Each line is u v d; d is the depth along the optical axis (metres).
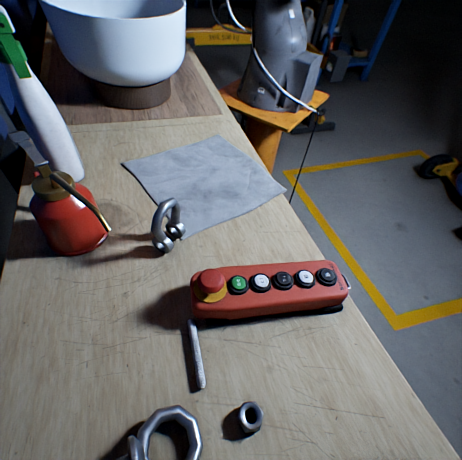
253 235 0.483
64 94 0.745
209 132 0.688
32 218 0.473
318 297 0.374
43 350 0.343
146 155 0.609
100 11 0.757
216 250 0.456
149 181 0.553
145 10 0.770
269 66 0.904
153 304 0.389
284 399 0.326
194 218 0.498
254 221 0.505
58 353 0.342
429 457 0.306
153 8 0.761
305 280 0.380
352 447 0.304
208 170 0.590
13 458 0.284
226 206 0.523
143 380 0.329
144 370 0.335
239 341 0.364
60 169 0.501
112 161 0.587
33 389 0.318
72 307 0.379
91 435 0.295
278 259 0.453
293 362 0.353
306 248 0.472
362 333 0.384
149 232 0.471
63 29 0.584
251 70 0.946
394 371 0.356
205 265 0.436
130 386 0.324
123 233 0.466
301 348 0.364
